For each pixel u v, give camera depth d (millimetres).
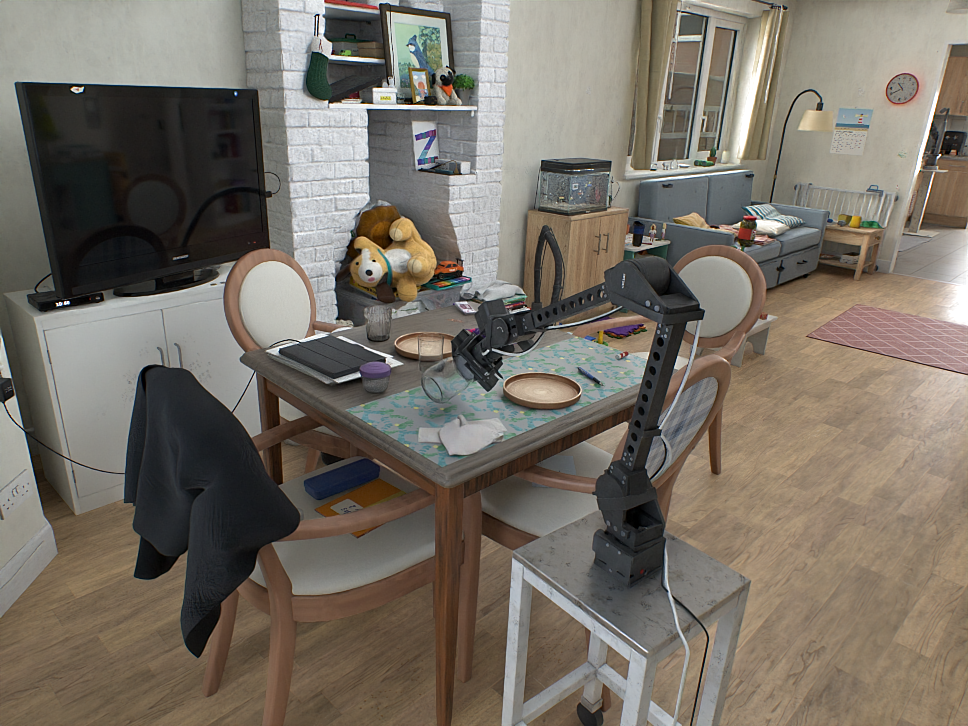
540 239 3247
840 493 2826
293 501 1750
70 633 1966
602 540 1281
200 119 2511
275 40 2862
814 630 2081
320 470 1910
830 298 5704
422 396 1741
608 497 1268
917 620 2138
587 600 1218
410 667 1893
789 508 2707
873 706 1824
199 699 1771
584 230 4511
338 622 2043
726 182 6182
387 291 3526
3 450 2026
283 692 1548
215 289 2630
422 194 3891
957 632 2095
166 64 2831
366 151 3281
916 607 2193
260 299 2331
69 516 2492
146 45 2759
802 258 6055
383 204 3696
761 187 7250
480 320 1567
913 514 2698
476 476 1438
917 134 6214
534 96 4426
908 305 5584
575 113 4763
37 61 2521
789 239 5764
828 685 1885
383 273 3512
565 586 1251
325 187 3182
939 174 9373
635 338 4573
